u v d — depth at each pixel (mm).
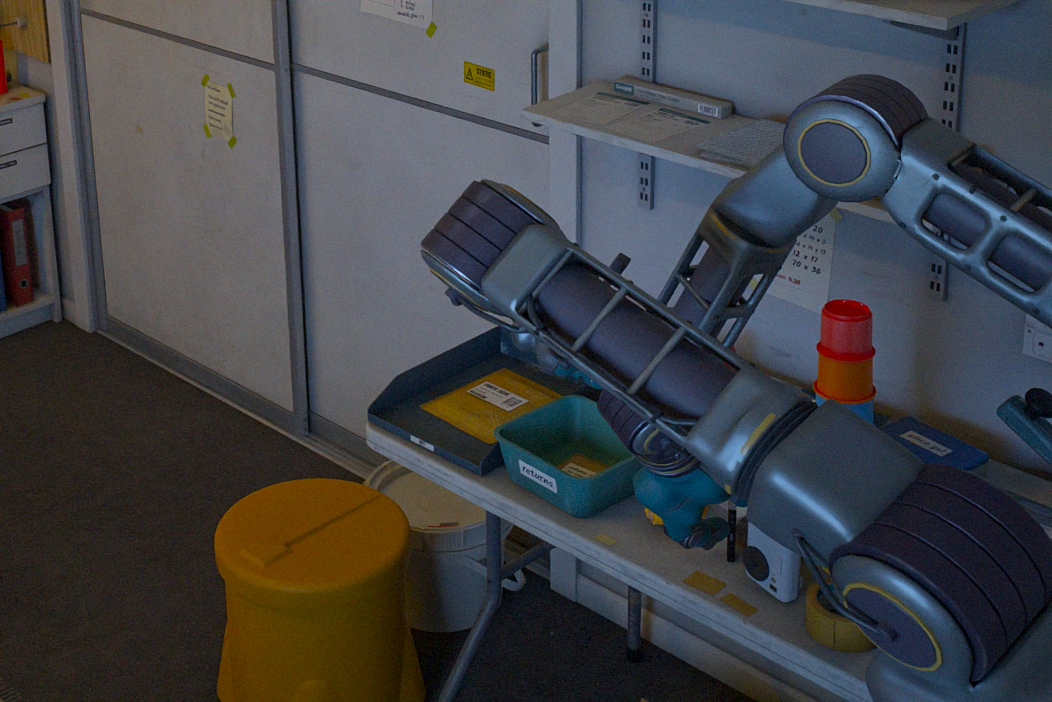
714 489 1801
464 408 2630
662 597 2202
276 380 3971
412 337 3597
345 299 3750
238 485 3746
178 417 4066
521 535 3459
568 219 3043
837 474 1200
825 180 1477
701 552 2254
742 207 1557
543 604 3270
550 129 3025
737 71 2697
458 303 1513
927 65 2432
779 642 2064
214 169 3967
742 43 2677
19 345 4491
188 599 3328
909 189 1438
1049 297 1379
